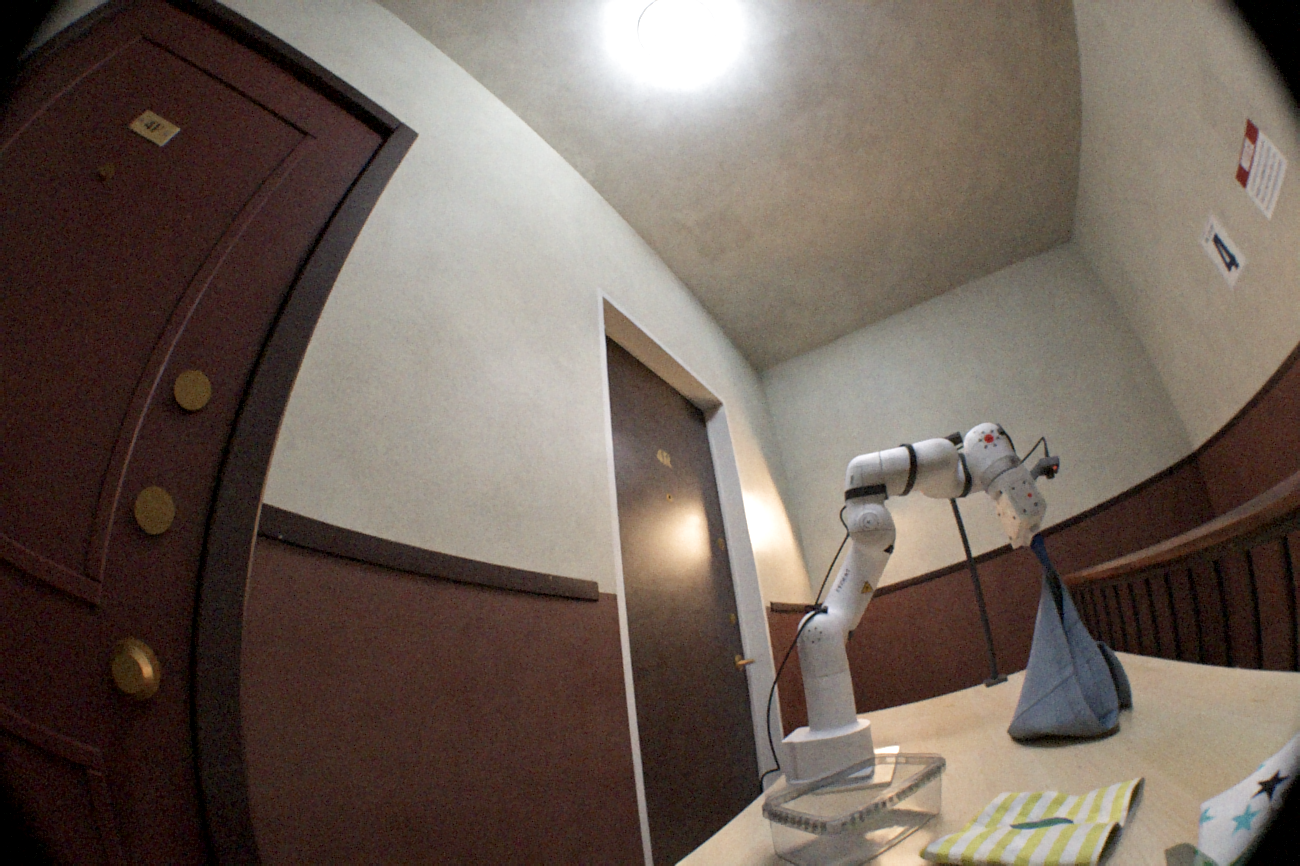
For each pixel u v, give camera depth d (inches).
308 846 9.87
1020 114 44.31
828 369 99.14
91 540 7.55
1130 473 50.82
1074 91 35.94
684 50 41.15
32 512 4.96
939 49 38.42
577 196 55.75
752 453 79.31
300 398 18.51
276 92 18.98
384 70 29.25
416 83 33.07
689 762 39.23
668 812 33.56
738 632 58.87
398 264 26.67
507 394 32.31
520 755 21.50
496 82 44.27
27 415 5.15
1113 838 3.83
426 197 30.76
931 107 47.64
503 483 29.06
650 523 49.92
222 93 14.73
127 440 10.07
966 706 27.22
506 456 30.15
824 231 71.85
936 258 76.94
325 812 11.53
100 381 9.10
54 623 4.74
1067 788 8.29
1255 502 7.45
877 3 34.28
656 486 53.98
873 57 41.99
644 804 27.19
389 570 20.02
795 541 84.93
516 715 22.64
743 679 55.31
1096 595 49.61
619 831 24.10
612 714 28.92
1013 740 15.97
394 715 16.86
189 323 13.77
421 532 22.51
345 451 20.06
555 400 37.00
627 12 37.97
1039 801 8.27
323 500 18.17
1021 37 31.62
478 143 39.56
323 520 17.84
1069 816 6.47
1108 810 5.04
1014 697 23.58
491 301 34.09
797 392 102.14
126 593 8.54
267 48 17.20
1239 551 8.91
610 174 59.98
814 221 69.85
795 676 61.68
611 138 54.55
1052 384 66.02
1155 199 31.85
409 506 22.42
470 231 34.41
